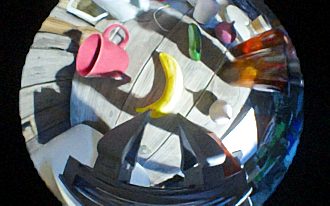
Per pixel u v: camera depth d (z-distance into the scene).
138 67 0.179
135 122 0.073
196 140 0.057
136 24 0.152
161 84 0.183
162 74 0.178
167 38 0.158
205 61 0.162
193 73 0.171
